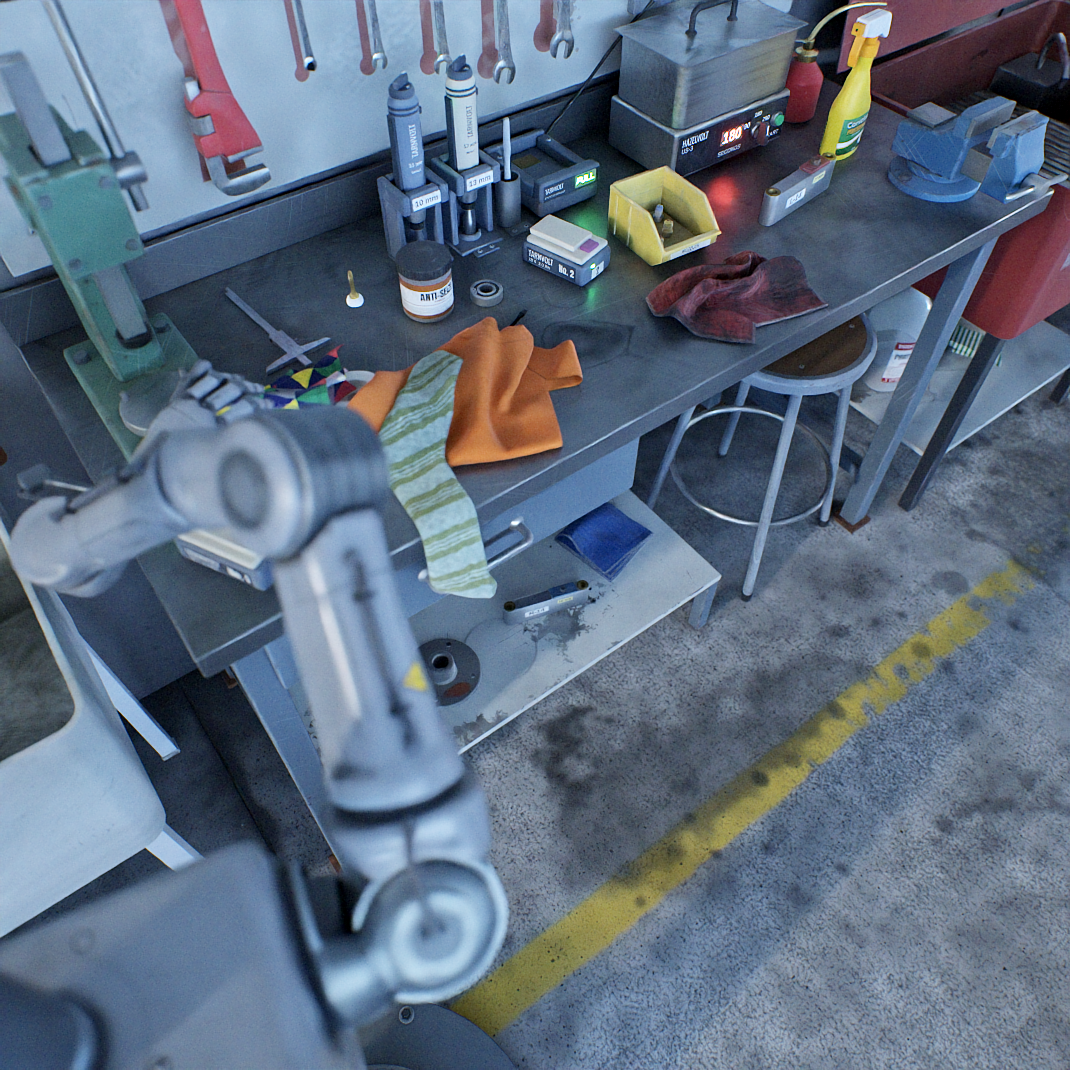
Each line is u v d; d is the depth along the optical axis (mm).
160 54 1042
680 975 1513
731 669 1893
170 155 1124
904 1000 1491
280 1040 458
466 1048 1401
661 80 1333
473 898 538
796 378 1576
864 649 1927
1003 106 1336
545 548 1850
